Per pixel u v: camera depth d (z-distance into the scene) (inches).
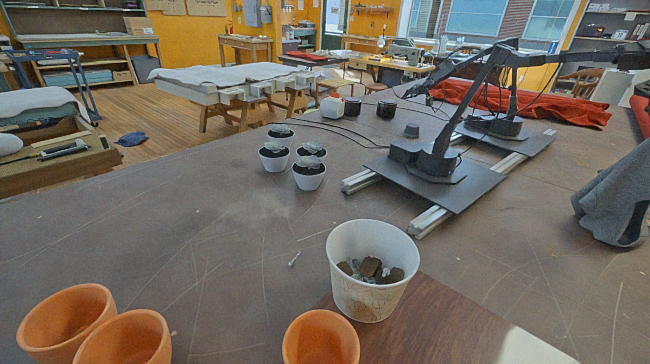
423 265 28.49
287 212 34.75
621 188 31.70
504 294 25.96
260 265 27.46
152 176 40.29
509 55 30.41
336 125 61.71
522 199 39.89
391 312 23.35
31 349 16.31
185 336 21.30
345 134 57.50
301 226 32.65
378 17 286.04
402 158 43.75
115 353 18.68
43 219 31.53
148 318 18.87
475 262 29.18
